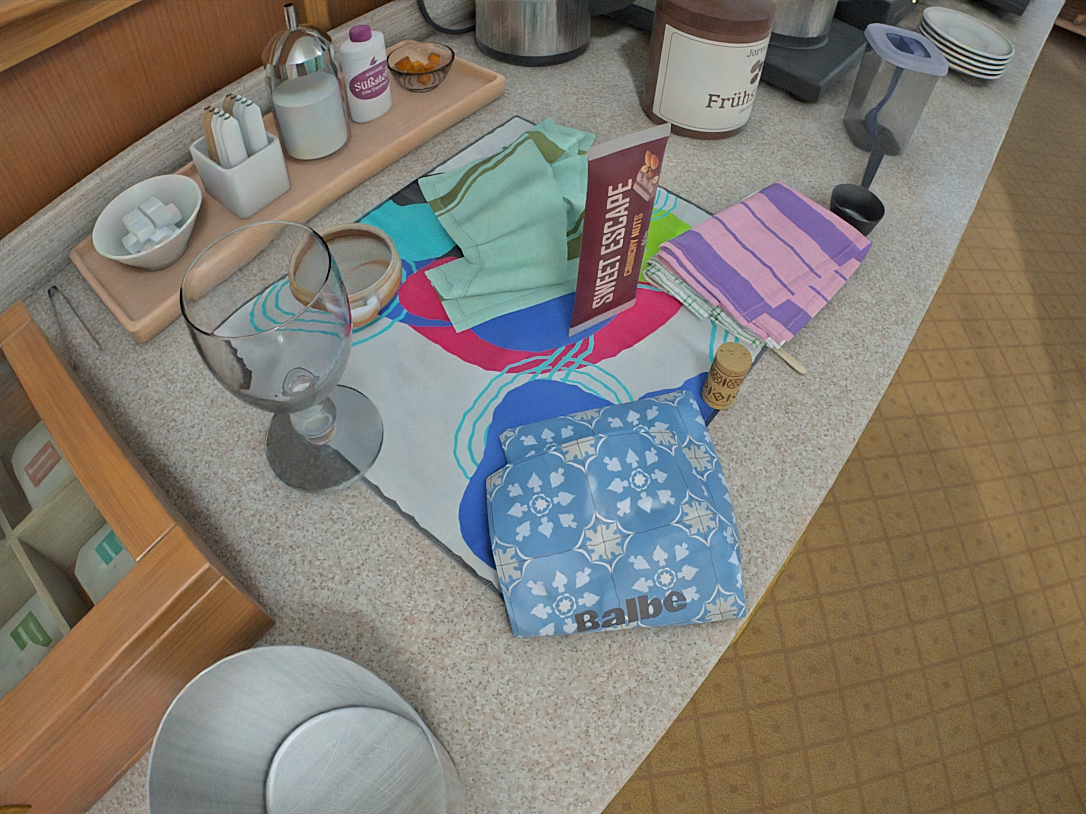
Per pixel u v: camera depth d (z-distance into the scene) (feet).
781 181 2.000
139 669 0.920
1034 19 3.169
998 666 3.949
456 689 1.179
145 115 1.807
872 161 1.942
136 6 1.555
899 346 1.654
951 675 3.937
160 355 1.569
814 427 1.510
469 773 1.094
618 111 2.168
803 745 3.731
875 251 1.849
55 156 1.619
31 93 1.452
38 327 1.221
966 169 2.142
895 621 4.170
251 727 0.959
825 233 1.788
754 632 4.147
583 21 2.243
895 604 4.238
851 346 1.646
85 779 0.922
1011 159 7.379
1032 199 6.925
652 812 3.522
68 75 1.511
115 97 1.680
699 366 1.590
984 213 6.651
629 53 2.405
